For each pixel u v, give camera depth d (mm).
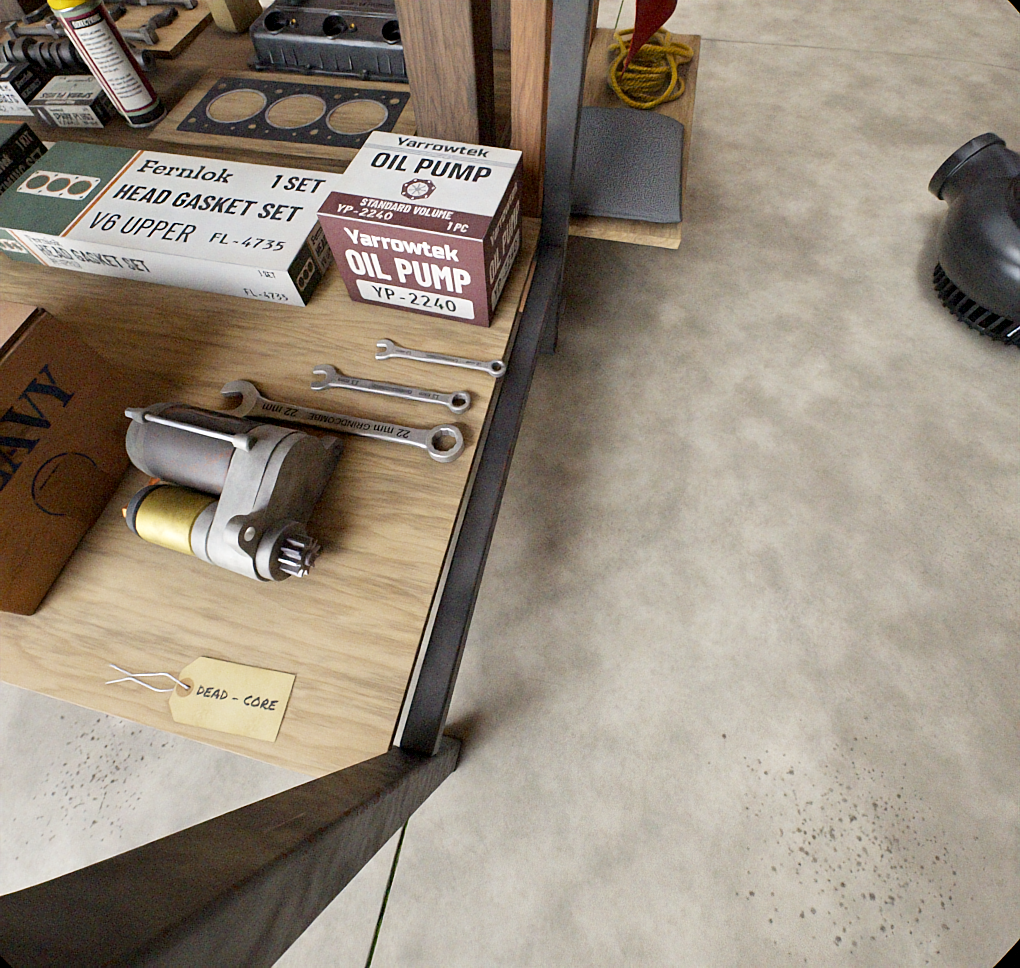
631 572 622
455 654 389
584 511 661
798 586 607
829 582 607
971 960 444
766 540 635
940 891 470
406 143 494
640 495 669
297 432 401
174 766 540
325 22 786
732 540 636
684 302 825
